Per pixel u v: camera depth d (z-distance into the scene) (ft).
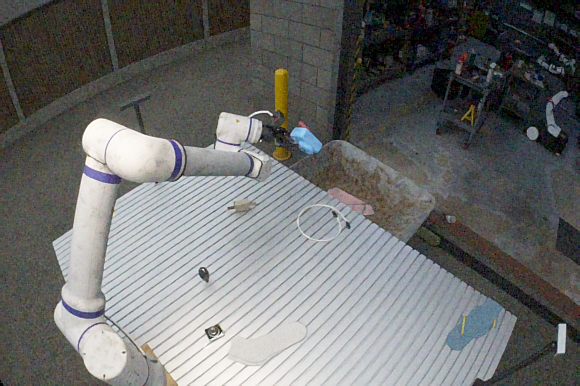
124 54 14.376
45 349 4.764
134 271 3.901
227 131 3.894
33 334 4.943
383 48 16.185
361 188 7.299
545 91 17.687
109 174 2.313
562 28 18.699
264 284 3.901
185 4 15.404
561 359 4.622
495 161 10.384
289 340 3.314
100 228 2.364
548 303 5.905
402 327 3.435
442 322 3.439
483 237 7.714
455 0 18.447
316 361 3.184
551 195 9.031
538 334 5.319
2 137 10.495
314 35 8.551
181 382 2.848
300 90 10.218
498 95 13.200
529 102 13.399
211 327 3.316
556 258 6.943
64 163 9.831
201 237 4.419
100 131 2.237
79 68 12.687
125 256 4.108
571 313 5.490
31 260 6.528
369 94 13.695
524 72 11.748
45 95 11.779
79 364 4.758
